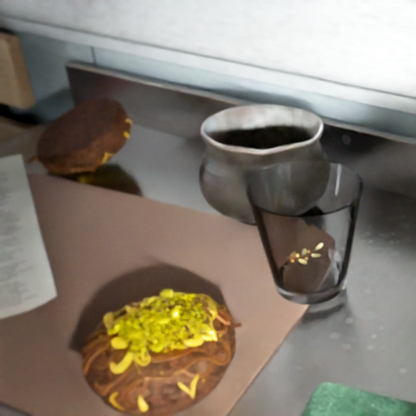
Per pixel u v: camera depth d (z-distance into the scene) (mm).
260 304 522
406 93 646
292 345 487
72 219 625
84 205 647
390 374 463
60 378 454
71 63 824
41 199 656
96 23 802
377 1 616
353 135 667
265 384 454
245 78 724
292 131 653
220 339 451
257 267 563
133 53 787
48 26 836
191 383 423
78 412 429
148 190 678
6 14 872
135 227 614
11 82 837
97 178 699
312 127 628
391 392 449
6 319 505
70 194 665
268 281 547
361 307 524
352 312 519
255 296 530
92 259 571
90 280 546
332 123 676
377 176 676
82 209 641
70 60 849
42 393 442
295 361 473
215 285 542
